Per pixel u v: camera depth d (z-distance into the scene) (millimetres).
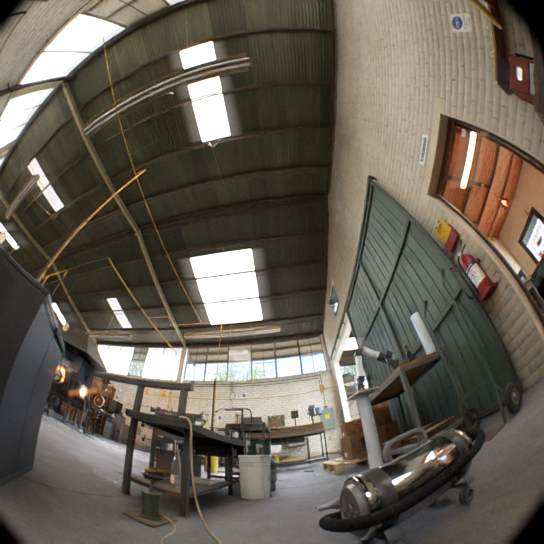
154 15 1544
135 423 868
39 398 336
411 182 1938
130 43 1916
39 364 346
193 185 5149
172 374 7539
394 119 1882
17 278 274
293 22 2178
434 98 1074
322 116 3911
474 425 643
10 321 217
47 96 1675
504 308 774
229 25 2179
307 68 3013
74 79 1901
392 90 1671
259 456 1269
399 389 1878
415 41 857
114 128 3384
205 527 403
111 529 181
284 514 650
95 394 6575
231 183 5290
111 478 695
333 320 6632
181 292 7425
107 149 3746
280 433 4002
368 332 3539
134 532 230
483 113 595
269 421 6150
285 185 5446
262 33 2387
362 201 3502
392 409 2465
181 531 356
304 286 7380
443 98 963
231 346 8655
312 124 4079
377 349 3188
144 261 6744
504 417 358
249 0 1752
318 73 3087
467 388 1043
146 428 6010
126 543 153
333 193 5141
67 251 6215
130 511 362
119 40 1746
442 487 204
